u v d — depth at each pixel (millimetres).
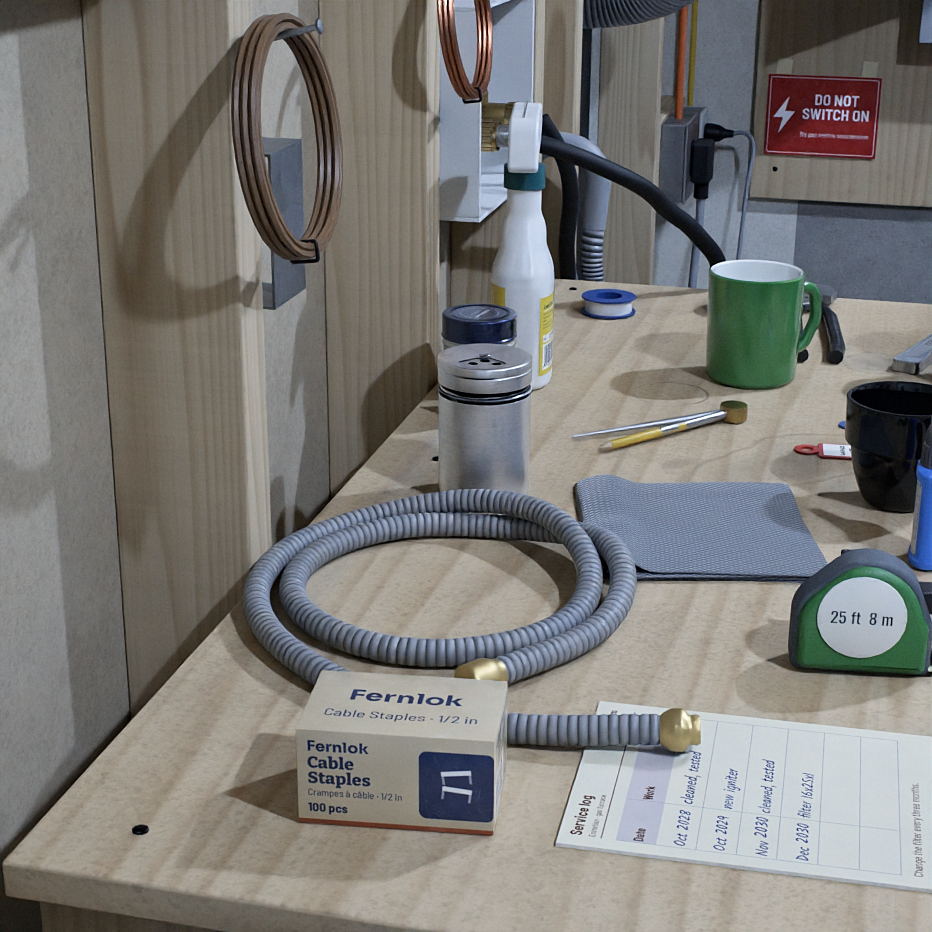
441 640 952
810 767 854
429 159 1377
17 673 971
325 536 1089
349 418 1465
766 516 1158
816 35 2775
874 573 927
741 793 831
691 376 1470
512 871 771
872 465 1163
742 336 1418
